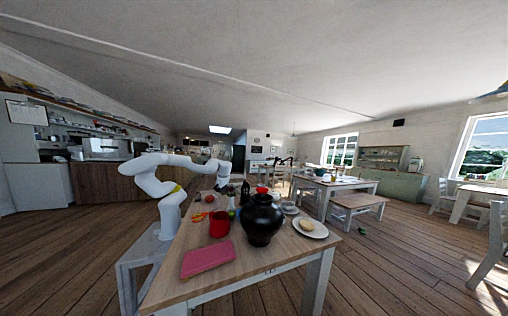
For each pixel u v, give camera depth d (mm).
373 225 1524
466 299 740
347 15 899
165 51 1304
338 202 1420
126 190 1877
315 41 1113
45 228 1195
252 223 369
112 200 1837
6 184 1394
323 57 1288
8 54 1377
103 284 731
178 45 1223
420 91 1828
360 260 989
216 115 3480
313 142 5304
